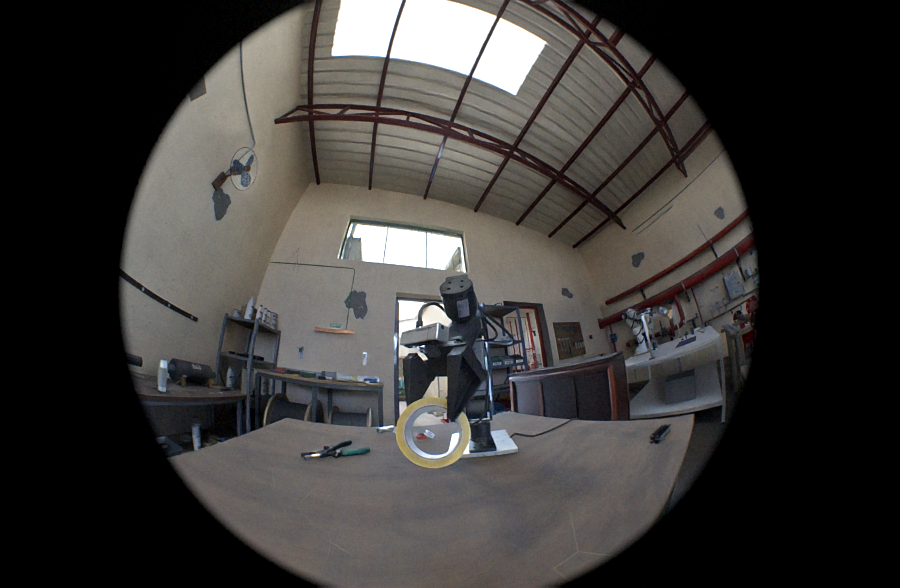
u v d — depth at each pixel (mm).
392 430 632
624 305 3278
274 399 1215
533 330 6451
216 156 667
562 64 1017
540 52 957
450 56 1234
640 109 1038
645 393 1356
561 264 4064
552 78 1280
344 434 527
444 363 313
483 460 358
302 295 2126
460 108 1952
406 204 3317
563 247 4450
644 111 1031
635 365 1175
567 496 146
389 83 1558
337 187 3047
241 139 873
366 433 575
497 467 311
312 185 2906
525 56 1075
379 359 2130
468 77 1464
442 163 2858
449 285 340
